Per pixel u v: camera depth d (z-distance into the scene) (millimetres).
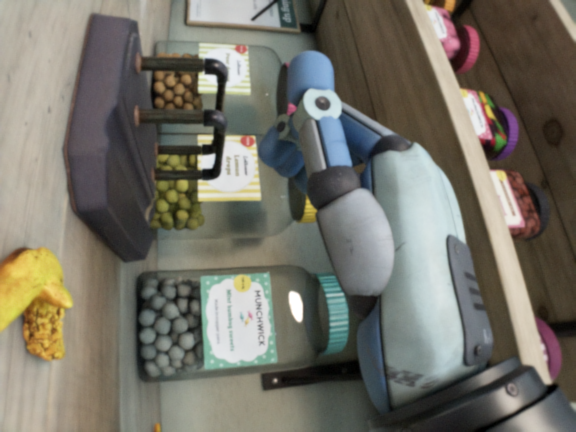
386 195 111
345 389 498
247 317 324
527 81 587
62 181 149
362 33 539
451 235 108
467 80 739
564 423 77
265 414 461
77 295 163
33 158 120
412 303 97
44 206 129
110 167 163
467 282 106
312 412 475
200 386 457
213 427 440
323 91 123
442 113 364
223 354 308
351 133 128
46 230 131
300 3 799
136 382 290
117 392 225
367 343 104
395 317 99
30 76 115
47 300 98
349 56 590
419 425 85
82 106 158
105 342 207
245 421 452
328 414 479
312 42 754
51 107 135
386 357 99
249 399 465
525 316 281
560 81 524
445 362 92
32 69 116
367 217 107
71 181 155
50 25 129
